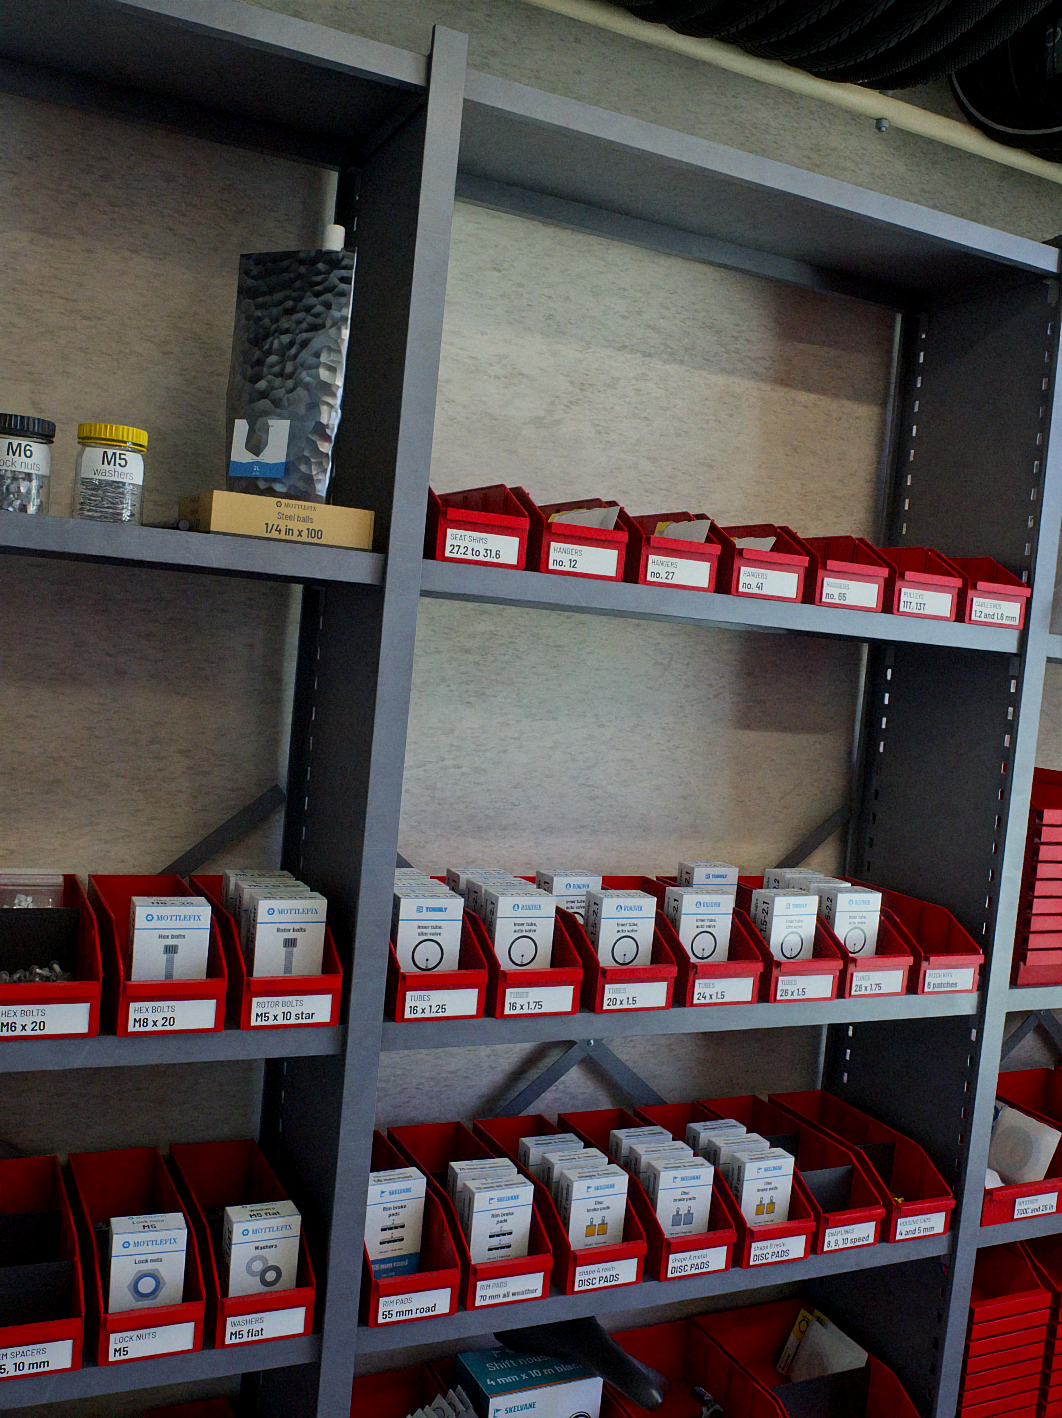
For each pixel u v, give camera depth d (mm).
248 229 1570
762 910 1636
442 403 1699
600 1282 1515
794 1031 2047
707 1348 1886
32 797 1519
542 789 1813
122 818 1567
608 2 1495
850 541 1663
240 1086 1660
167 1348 1294
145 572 1553
